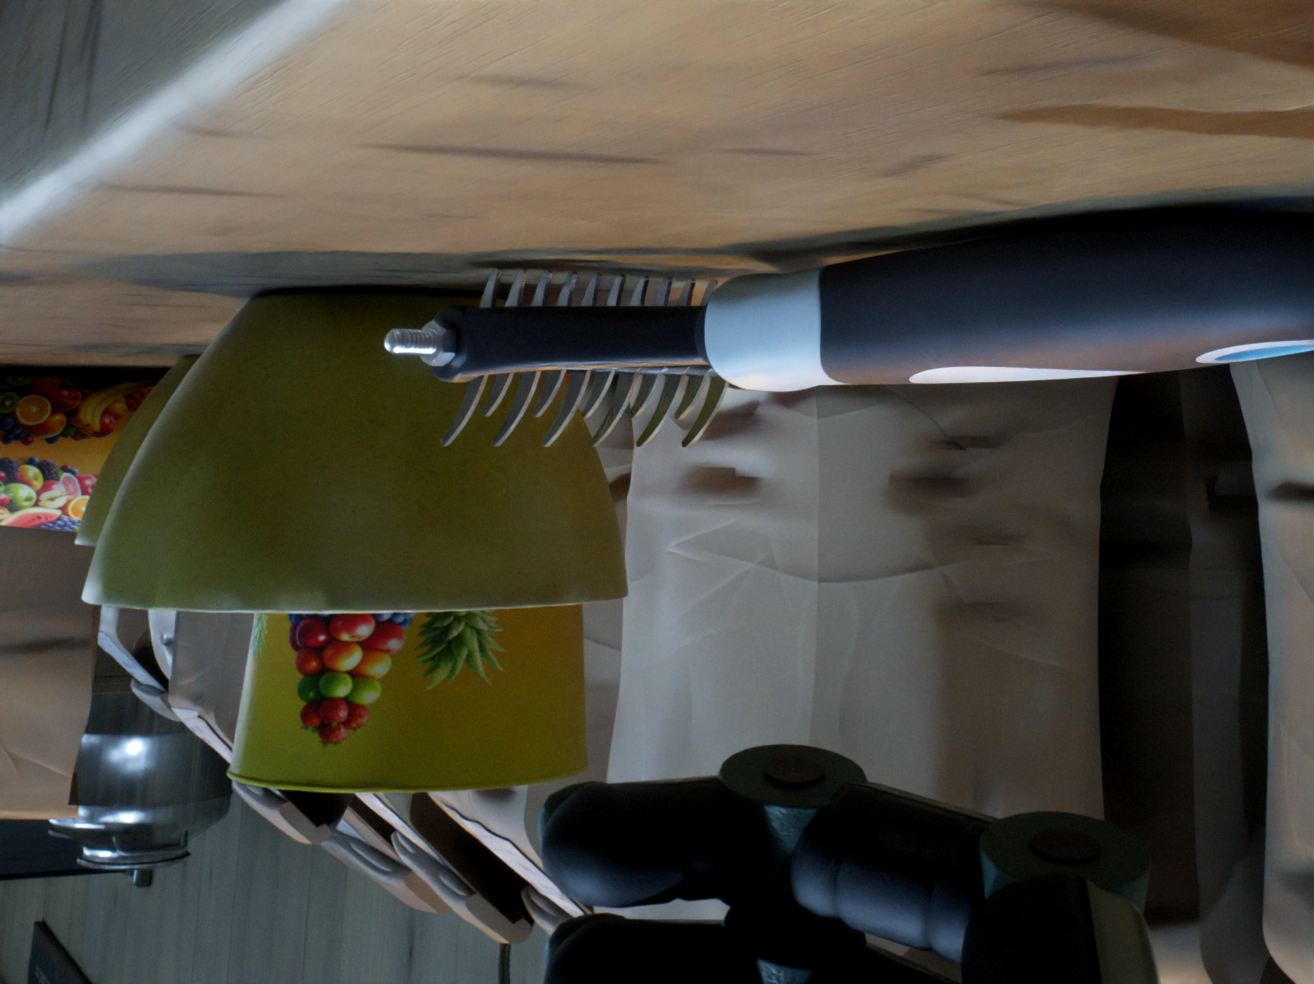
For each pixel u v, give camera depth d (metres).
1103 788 0.671
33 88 0.318
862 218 0.309
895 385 0.617
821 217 0.308
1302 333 0.277
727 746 0.615
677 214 0.305
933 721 0.594
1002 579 0.615
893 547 0.605
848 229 0.324
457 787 0.513
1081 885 0.181
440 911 1.471
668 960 0.190
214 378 0.441
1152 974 0.173
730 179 0.266
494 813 0.842
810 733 0.594
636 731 0.672
